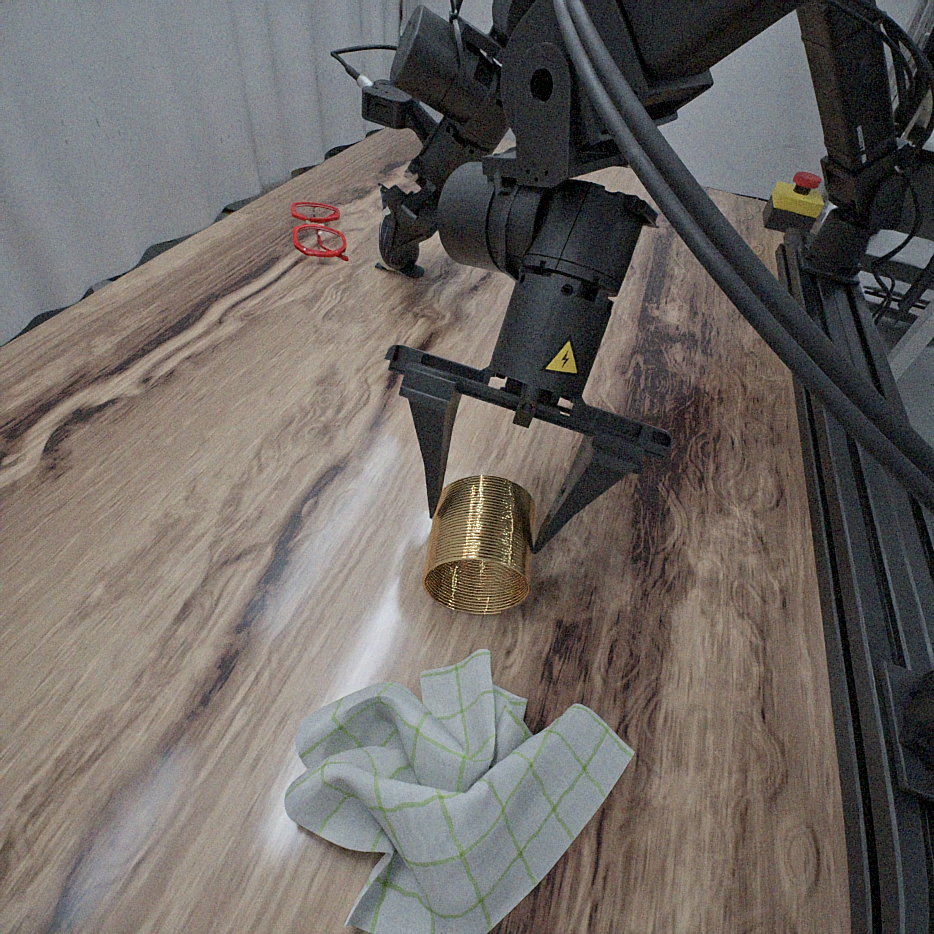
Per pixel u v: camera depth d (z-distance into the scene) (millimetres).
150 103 546
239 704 298
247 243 653
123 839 251
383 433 454
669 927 250
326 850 257
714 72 865
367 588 355
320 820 253
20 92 434
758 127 891
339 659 321
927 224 1983
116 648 311
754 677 340
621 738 306
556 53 222
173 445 421
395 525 392
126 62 510
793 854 275
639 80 211
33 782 262
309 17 723
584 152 275
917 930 221
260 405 462
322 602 345
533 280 285
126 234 573
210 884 243
